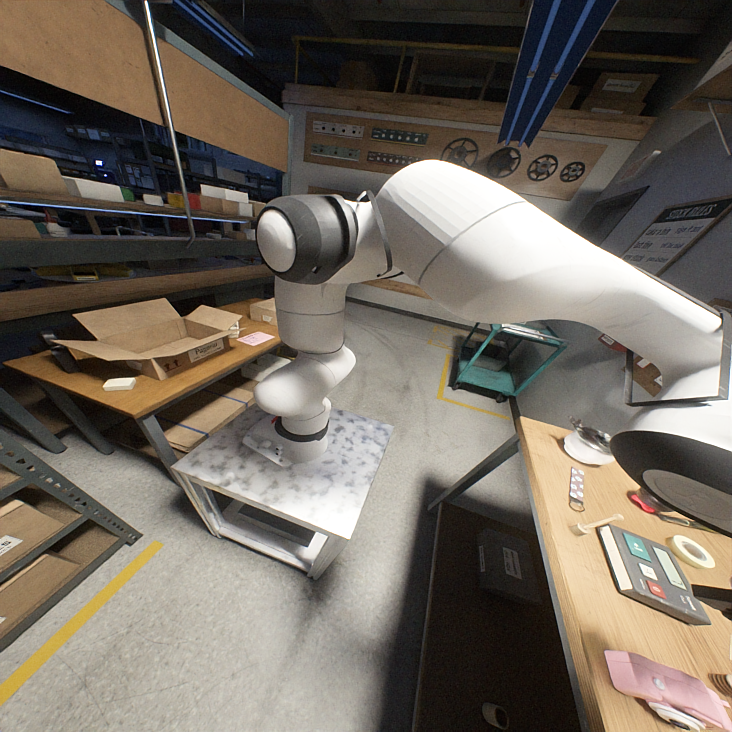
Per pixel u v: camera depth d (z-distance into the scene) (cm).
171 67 91.7
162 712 64.9
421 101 254.4
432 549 108.9
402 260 22.3
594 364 144.0
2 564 58.0
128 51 81.0
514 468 156.8
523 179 264.4
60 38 69.3
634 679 28.8
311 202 21.5
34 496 71.7
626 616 36.9
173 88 94.8
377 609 89.0
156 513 103.8
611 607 37.5
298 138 304.6
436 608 79.0
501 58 292.1
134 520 100.4
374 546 106.2
